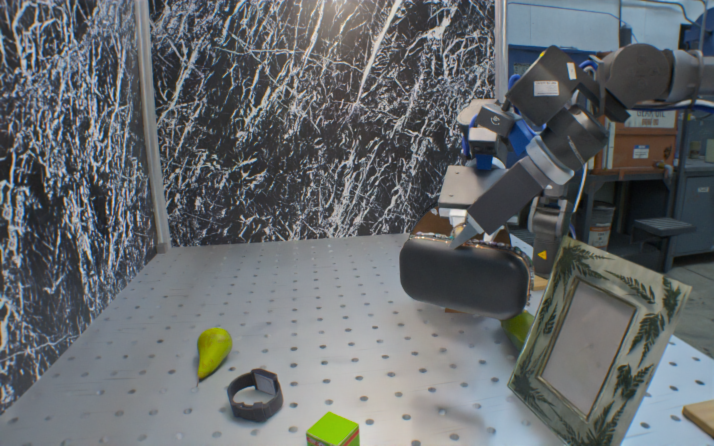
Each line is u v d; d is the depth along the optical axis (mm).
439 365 643
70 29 724
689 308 2509
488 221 447
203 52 1126
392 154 1284
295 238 1301
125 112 993
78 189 754
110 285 866
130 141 1024
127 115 1006
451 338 722
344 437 358
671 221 2848
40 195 628
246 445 476
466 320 783
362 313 825
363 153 1270
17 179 572
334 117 1231
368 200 1308
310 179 1264
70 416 508
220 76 1151
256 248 1231
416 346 701
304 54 1173
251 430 503
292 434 498
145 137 1129
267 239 1288
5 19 555
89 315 760
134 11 1036
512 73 2506
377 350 693
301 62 1177
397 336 736
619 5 3182
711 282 2878
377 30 1187
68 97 721
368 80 1219
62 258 683
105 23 869
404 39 1205
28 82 602
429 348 693
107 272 857
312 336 741
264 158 1228
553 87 393
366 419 526
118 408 529
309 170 1257
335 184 1280
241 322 790
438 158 1310
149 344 700
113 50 915
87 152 794
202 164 1203
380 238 1305
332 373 630
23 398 540
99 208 840
